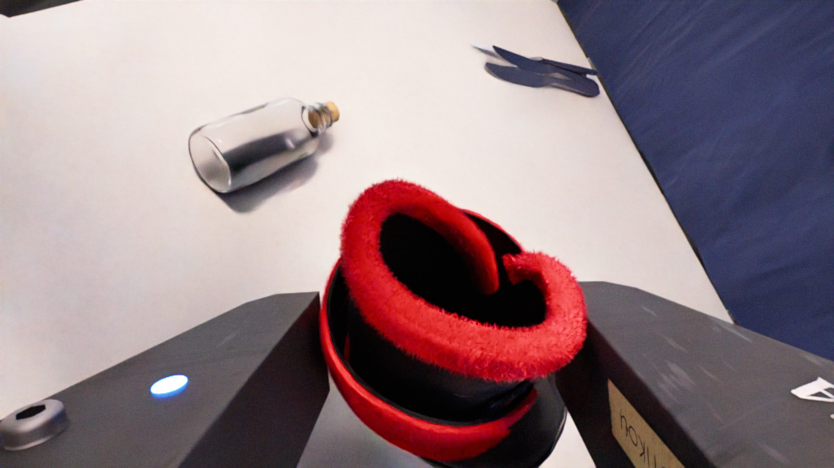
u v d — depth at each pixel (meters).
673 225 0.512
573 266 0.376
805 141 0.427
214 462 0.051
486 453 0.117
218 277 0.226
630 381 0.058
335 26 0.399
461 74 0.463
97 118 0.241
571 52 0.663
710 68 0.519
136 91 0.262
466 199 0.356
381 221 0.077
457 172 0.369
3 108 0.220
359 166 0.317
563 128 0.510
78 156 0.225
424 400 0.081
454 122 0.408
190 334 0.078
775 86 0.461
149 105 0.261
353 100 0.354
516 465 0.120
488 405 0.079
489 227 0.108
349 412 0.221
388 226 0.087
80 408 0.057
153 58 0.281
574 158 0.483
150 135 0.251
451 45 0.488
